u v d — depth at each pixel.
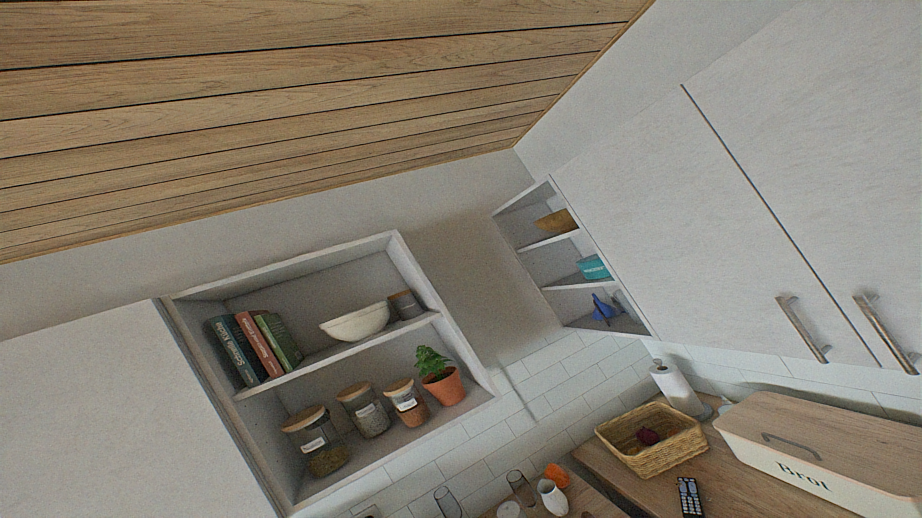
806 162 0.465
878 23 0.359
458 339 0.909
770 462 0.822
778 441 0.804
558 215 1.064
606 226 0.843
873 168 0.416
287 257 1.100
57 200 0.713
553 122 1.207
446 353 1.154
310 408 0.878
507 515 0.953
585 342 1.345
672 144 0.603
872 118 0.396
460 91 0.862
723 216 0.594
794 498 0.773
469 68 0.773
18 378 0.611
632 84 0.905
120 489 0.615
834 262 0.496
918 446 0.674
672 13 0.750
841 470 0.682
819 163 0.454
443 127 1.036
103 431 0.627
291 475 0.779
